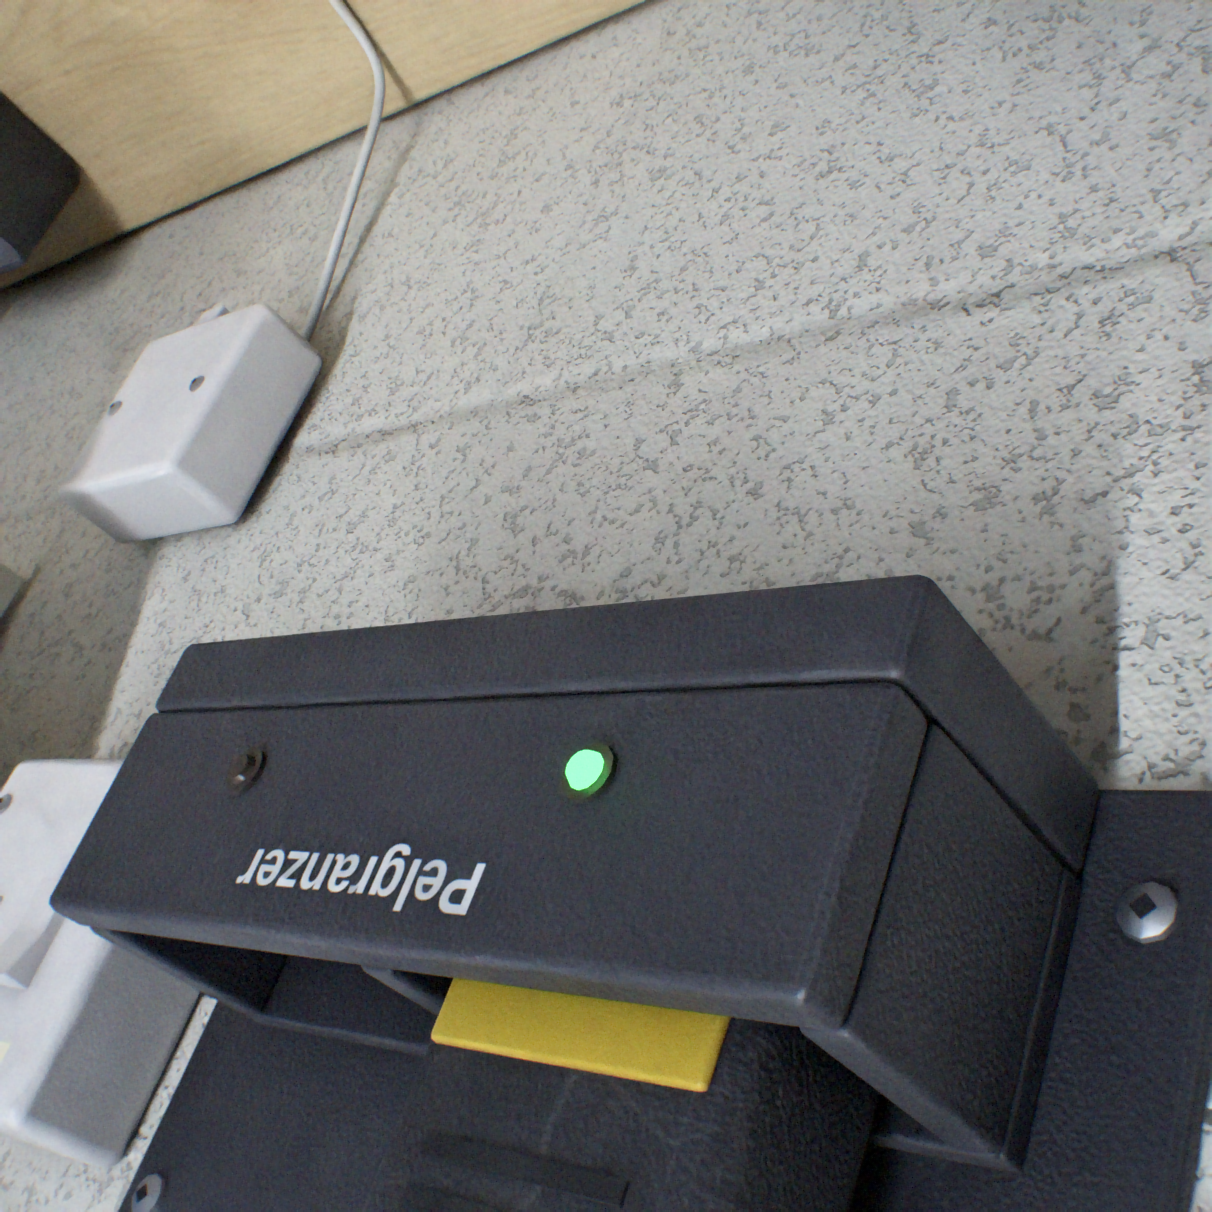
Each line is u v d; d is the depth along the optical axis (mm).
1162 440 263
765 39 441
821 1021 169
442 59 551
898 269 338
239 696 278
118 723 442
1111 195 308
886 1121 207
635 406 371
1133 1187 188
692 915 181
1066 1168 195
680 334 377
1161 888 207
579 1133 190
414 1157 204
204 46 588
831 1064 194
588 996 195
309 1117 287
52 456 613
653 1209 177
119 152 664
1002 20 370
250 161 639
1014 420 288
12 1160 348
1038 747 209
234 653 289
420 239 511
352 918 221
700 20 476
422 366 455
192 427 450
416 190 539
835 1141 194
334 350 502
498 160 510
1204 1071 193
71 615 508
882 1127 207
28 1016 321
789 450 324
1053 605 257
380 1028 280
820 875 173
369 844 228
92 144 666
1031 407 287
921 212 345
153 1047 328
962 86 364
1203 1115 192
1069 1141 197
